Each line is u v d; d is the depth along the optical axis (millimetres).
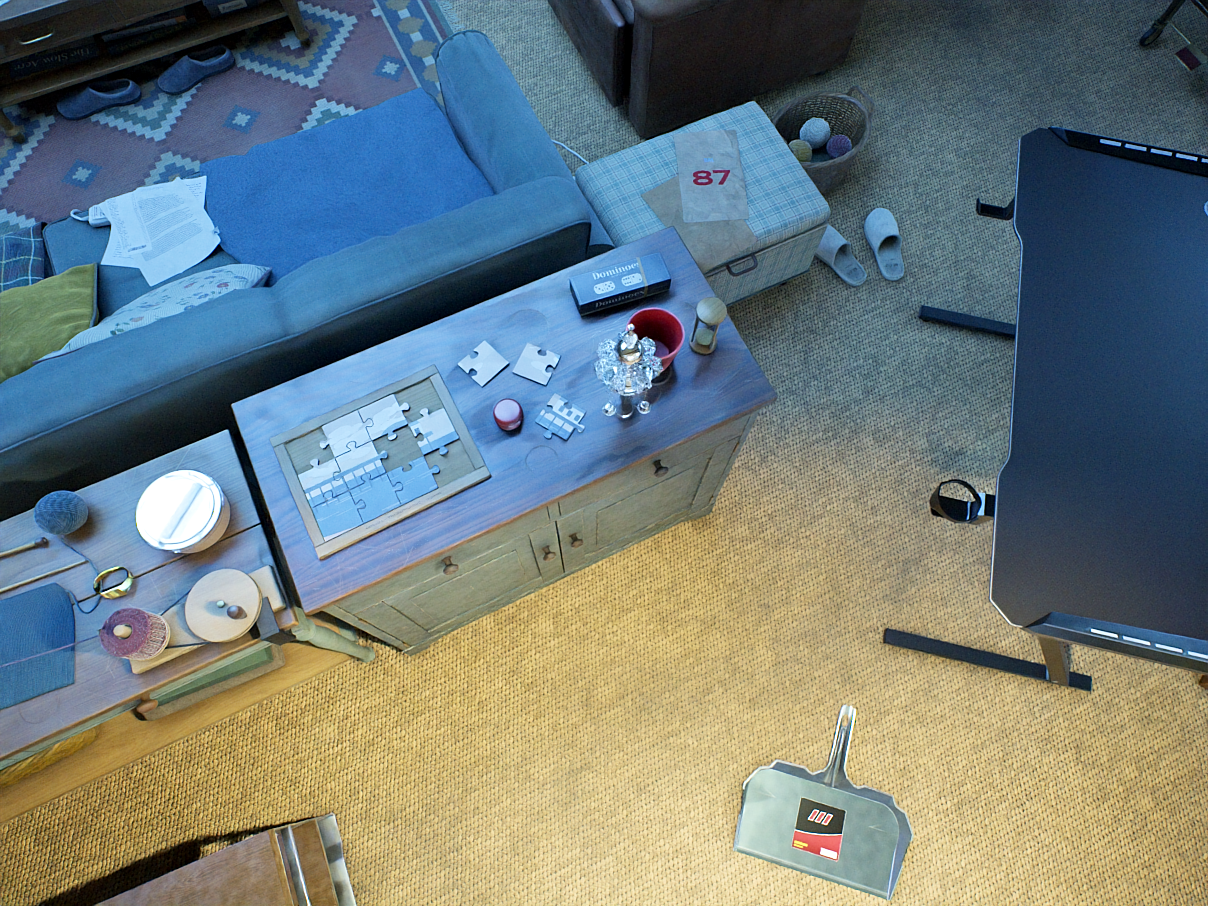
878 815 2031
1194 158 1832
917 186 2729
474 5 2986
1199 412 1622
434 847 1990
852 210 2689
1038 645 2191
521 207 1643
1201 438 1601
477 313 1571
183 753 2056
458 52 2128
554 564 1979
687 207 2175
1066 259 1746
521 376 1523
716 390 1521
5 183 2662
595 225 1919
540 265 1728
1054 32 2989
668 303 1587
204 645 1416
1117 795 2060
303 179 2153
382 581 1398
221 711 1920
